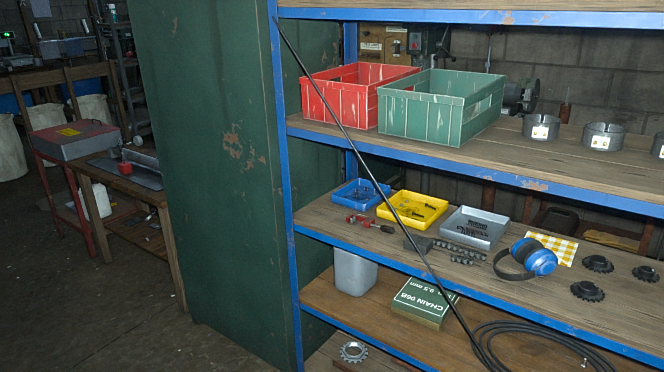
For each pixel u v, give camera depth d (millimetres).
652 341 1092
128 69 6884
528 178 1112
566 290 1275
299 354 1997
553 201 3265
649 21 865
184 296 2583
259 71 1535
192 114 1852
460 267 1390
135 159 2676
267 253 1876
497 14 1024
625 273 1338
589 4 913
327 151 1934
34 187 4345
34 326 2564
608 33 2714
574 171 1081
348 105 1421
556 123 1266
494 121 1449
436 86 1581
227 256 2073
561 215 2984
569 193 1066
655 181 1018
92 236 3464
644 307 1202
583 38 2803
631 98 2759
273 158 1672
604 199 1024
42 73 4457
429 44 2940
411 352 1575
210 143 1847
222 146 1806
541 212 3215
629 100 2769
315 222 1673
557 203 3249
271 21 1426
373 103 1408
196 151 1928
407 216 1657
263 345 2158
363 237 1566
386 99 1327
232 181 1847
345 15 1263
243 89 1614
